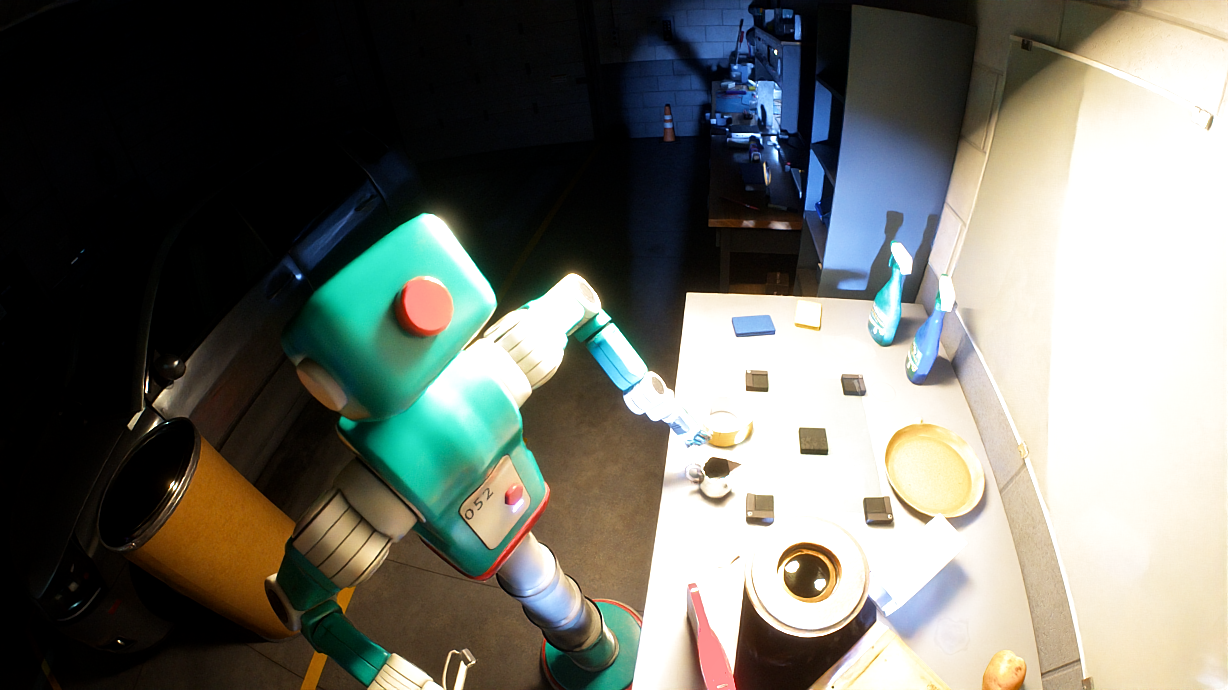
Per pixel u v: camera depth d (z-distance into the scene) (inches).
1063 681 17.06
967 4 28.28
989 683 19.32
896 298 40.52
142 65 138.87
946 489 31.27
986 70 28.64
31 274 102.82
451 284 13.07
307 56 191.58
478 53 189.36
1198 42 7.20
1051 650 19.34
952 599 25.24
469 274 13.69
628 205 154.80
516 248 140.57
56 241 115.52
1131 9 10.75
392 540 15.60
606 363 30.65
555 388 94.27
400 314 11.34
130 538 33.11
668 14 169.18
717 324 49.09
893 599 24.17
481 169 207.98
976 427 35.22
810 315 47.64
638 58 186.56
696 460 37.05
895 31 30.63
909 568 24.98
